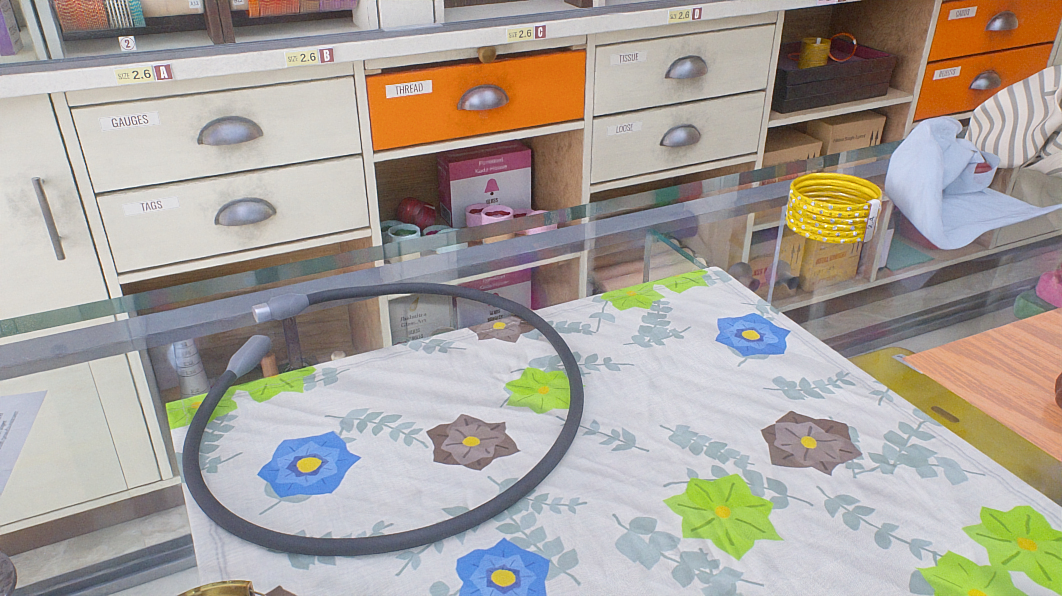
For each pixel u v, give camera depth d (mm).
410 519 368
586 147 1717
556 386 452
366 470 395
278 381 457
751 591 334
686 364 470
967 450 407
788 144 2026
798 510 372
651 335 496
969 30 2040
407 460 401
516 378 458
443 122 1556
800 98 1942
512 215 1765
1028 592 334
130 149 1347
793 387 451
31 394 449
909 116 2086
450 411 433
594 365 469
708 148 1857
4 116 1254
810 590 334
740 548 353
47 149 1297
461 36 1454
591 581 338
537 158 1931
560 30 1529
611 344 487
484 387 451
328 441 413
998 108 707
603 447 408
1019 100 694
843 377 459
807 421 426
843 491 382
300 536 350
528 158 1927
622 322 508
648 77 1706
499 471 394
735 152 1896
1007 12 2065
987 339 491
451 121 1562
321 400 442
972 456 403
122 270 1426
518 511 371
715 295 536
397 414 431
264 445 411
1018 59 2162
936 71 2055
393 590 334
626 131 1741
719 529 362
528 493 381
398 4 1421
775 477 390
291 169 1472
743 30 1755
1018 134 699
